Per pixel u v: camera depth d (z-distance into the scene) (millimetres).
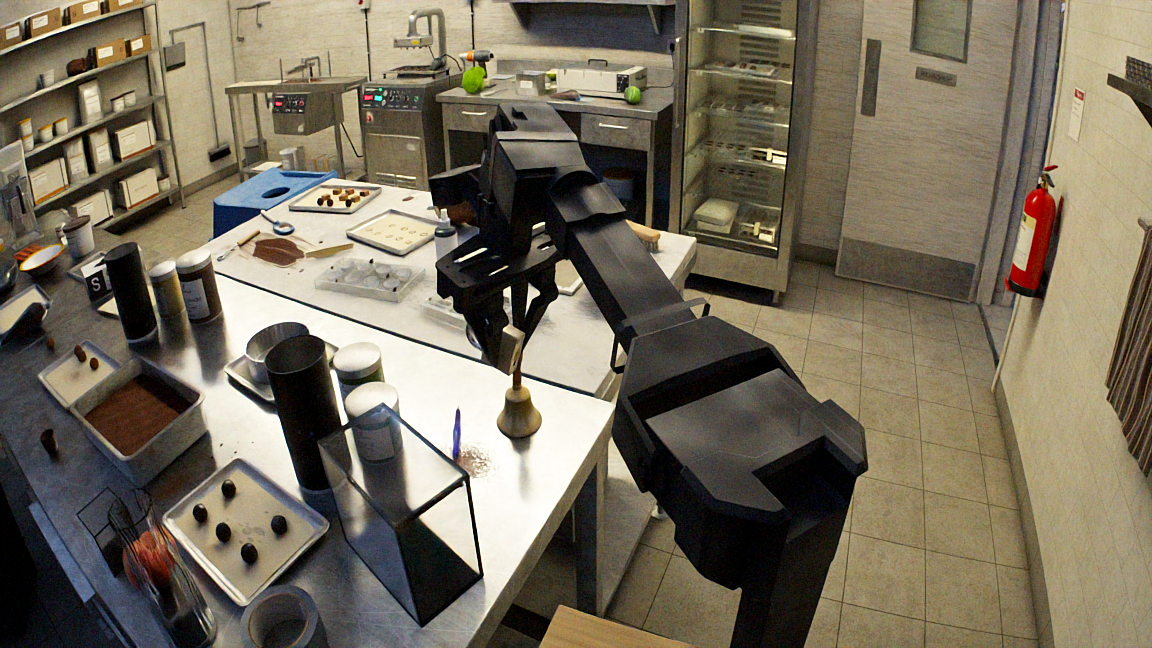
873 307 3360
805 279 3658
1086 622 1188
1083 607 1233
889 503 2084
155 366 1036
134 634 607
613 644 668
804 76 2770
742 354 326
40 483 797
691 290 3531
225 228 2293
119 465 848
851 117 3433
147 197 4575
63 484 809
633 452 292
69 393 1032
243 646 636
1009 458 2207
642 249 388
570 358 1220
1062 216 1953
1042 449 1852
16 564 1398
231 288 1477
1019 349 2325
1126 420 1117
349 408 919
